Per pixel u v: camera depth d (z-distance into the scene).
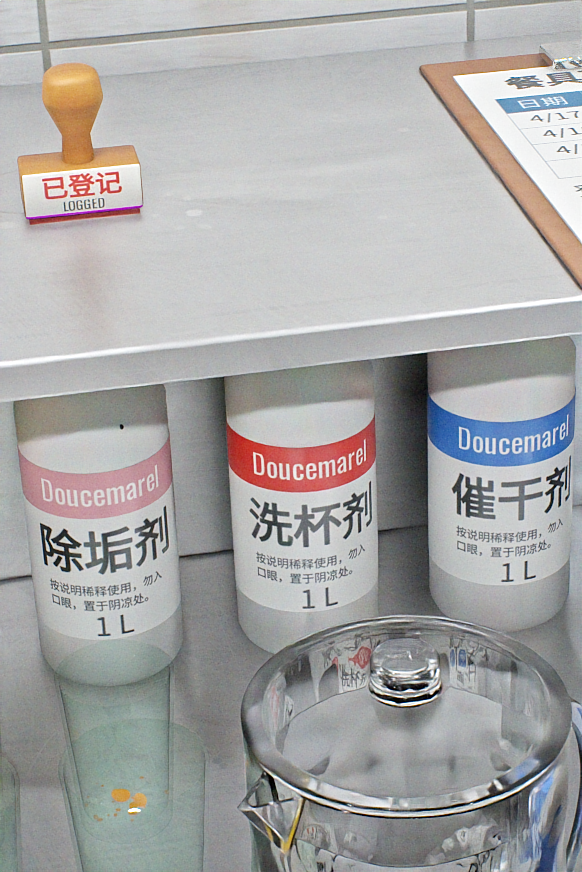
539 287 0.948
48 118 1.165
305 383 1.179
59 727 1.209
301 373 1.179
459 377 1.203
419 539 1.374
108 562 1.199
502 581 1.257
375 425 1.344
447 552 1.266
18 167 1.036
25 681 1.250
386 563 1.350
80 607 1.214
